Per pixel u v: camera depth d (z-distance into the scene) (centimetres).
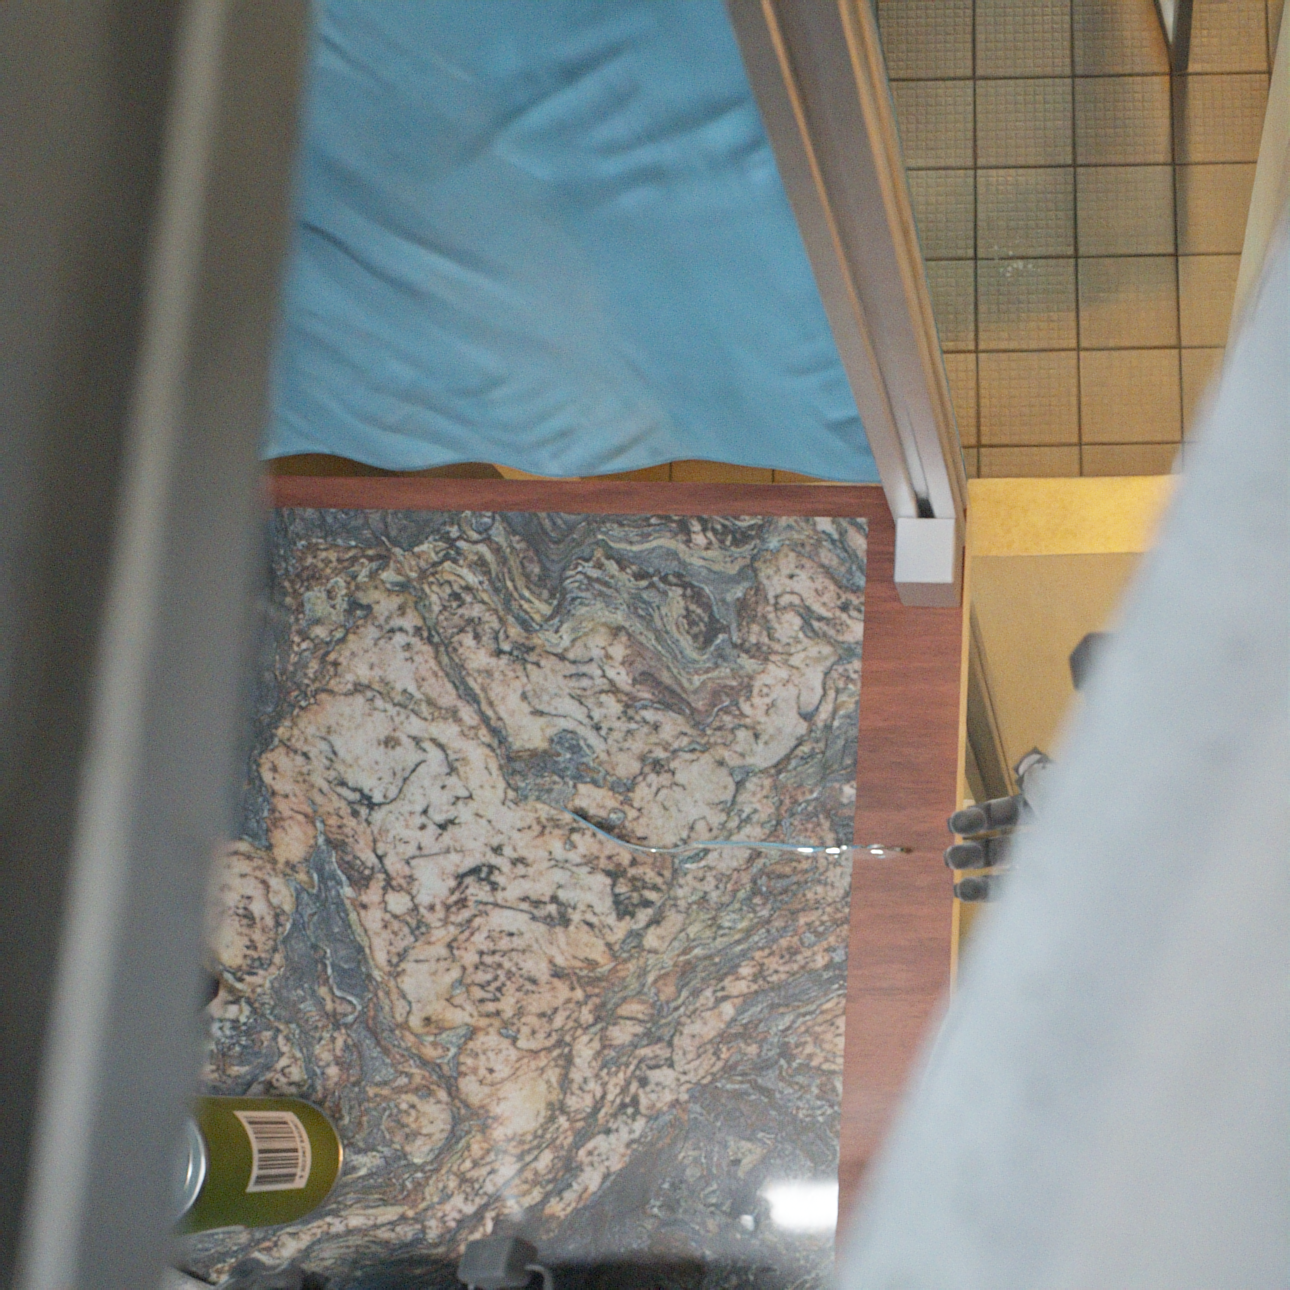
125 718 10.6
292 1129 64.9
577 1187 68.4
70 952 10.2
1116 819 12.8
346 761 71.4
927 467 64.2
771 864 70.7
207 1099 61.1
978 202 174.8
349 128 48.1
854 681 72.0
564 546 73.0
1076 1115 11.6
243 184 11.8
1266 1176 6.6
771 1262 67.9
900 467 64.2
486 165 50.5
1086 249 173.9
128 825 10.6
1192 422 170.7
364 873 70.6
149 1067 10.9
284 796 71.2
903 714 71.8
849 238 48.8
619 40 44.3
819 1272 67.9
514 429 68.6
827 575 72.8
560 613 72.5
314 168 50.0
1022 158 175.6
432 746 71.5
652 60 45.0
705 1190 68.4
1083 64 177.4
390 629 72.4
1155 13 178.4
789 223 52.5
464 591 72.7
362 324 60.9
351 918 70.3
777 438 70.1
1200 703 12.8
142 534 10.8
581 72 45.9
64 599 10.6
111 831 10.5
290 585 72.8
